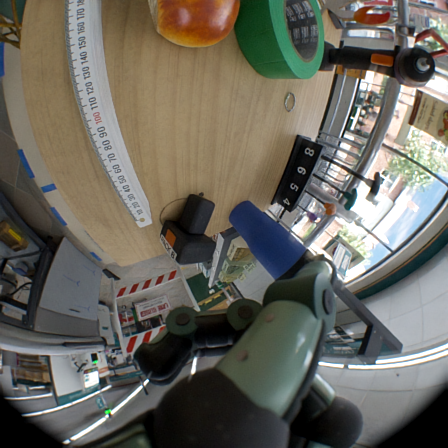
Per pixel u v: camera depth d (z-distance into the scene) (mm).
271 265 170
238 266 678
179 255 127
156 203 152
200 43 62
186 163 146
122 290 1000
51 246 487
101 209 111
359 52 70
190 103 109
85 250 771
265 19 51
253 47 83
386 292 864
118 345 901
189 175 158
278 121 189
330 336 206
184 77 91
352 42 751
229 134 155
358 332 161
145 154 113
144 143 107
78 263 660
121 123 85
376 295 1041
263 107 157
